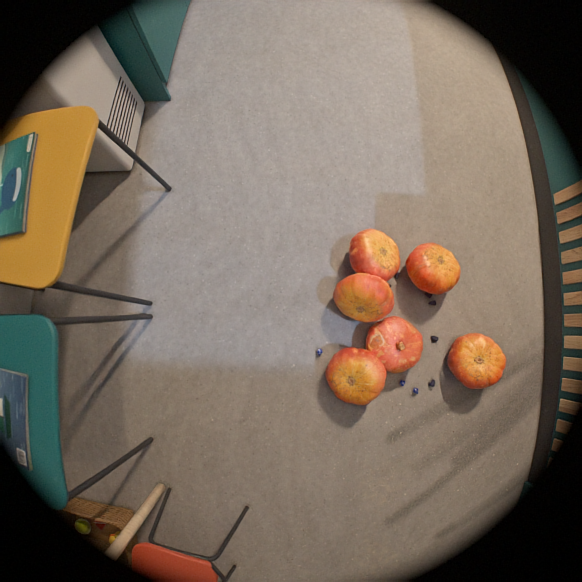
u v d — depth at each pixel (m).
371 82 1.053
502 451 0.893
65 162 0.529
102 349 0.931
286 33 1.081
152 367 0.926
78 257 0.968
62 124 0.540
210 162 1.009
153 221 0.983
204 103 1.038
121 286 0.956
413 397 0.918
